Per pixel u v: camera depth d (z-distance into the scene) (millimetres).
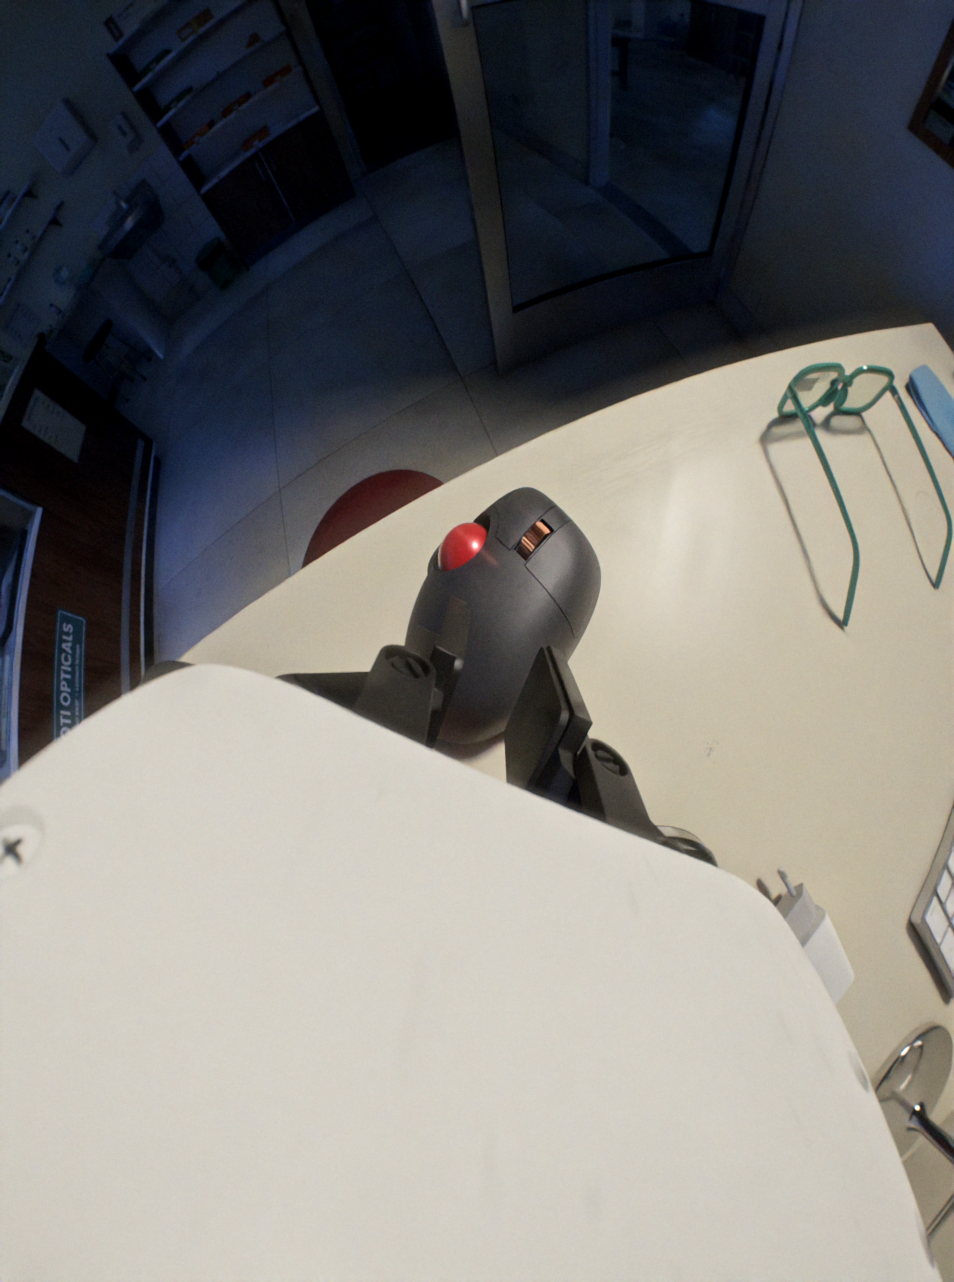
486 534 184
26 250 858
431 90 1747
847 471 170
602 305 977
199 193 1259
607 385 1047
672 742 180
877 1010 104
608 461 215
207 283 1955
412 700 60
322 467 1251
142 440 1428
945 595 132
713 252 819
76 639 927
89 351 1492
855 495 167
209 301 1913
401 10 1331
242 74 894
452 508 234
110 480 1192
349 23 1542
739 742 170
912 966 100
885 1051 92
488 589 168
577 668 200
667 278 908
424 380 1215
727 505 192
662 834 67
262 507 1294
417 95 2189
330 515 586
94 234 1165
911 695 137
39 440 813
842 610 162
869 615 155
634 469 210
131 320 1594
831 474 145
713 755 173
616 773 71
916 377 143
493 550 172
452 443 1135
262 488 1314
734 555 187
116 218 1181
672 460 205
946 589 132
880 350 168
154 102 749
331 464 1243
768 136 407
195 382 1671
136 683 1167
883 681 146
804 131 309
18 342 1269
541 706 94
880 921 119
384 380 1262
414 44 1607
